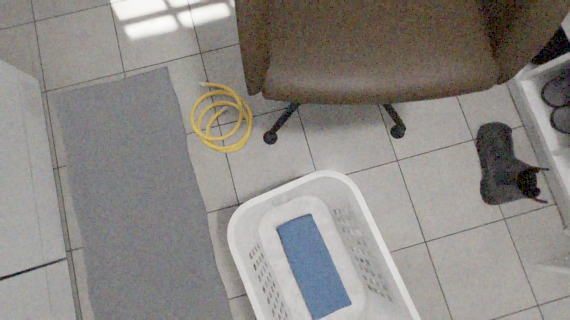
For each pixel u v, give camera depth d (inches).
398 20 24.25
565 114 38.15
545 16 20.02
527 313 38.73
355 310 38.48
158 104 42.66
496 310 38.76
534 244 40.15
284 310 36.35
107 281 38.72
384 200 40.94
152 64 43.89
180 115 42.25
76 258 39.39
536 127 40.26
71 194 40.30
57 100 42.47
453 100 43.35
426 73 23.43
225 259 39.52
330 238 39.91
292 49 23.67
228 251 39.69
